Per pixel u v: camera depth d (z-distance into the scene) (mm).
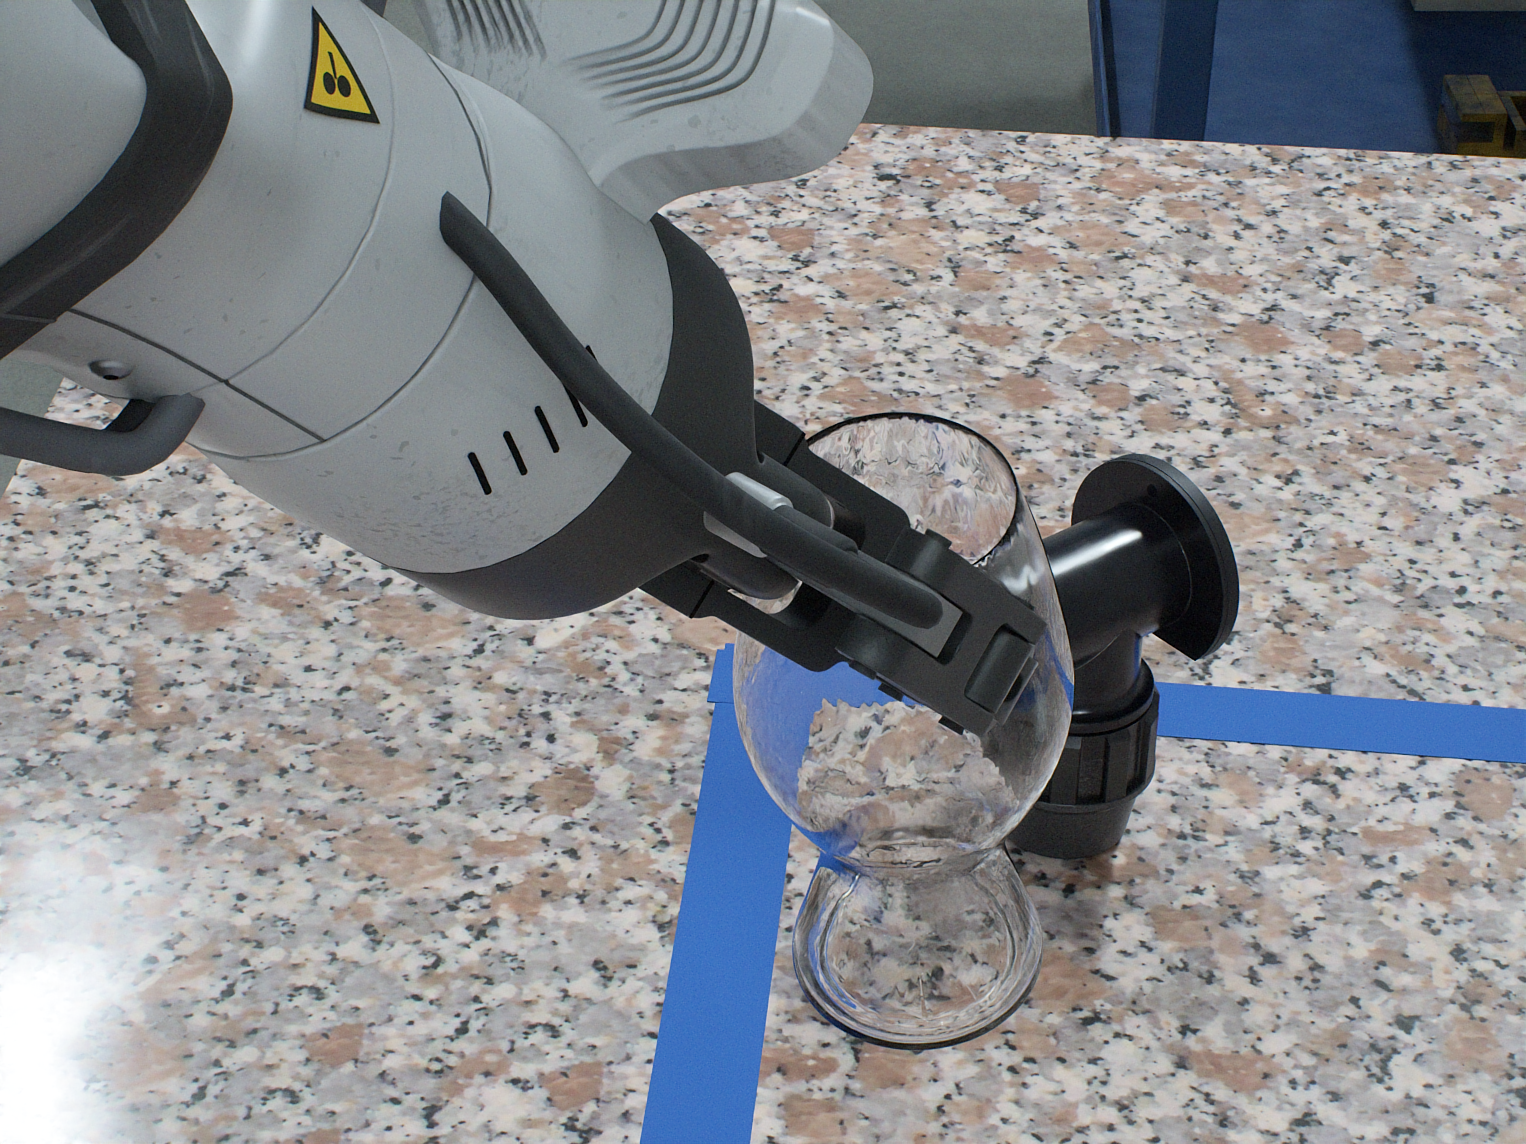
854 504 606
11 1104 808
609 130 529
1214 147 1256
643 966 855
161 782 916
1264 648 980
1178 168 1241
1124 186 1227
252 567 1005
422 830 900
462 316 494
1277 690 962
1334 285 1167
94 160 409
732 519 500
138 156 413
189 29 425
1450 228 1204
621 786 918
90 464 468
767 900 878
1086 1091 819
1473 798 921
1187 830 906
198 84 419
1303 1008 846
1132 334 1135
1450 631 989
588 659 968
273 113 445
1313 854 899
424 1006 840
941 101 3007
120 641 972
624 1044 830
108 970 850
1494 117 2357
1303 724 948
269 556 1011
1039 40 3121
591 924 868
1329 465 1066
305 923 867
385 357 486
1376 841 904
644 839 899
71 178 408
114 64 405
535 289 485
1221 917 876
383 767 923
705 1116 808
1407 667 973
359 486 510
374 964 853
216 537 1019
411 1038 830
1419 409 1097
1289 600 1001
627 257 528
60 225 416
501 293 484
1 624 978
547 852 893
